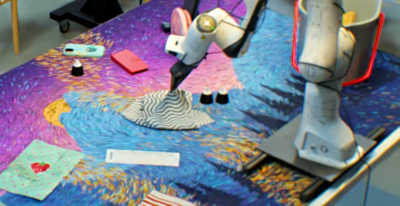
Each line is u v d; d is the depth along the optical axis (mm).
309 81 3161
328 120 3157
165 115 3474
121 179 3196
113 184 3173
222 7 4258
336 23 3011
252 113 3516
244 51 3244
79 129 3458
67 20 5923
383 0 6230
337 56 3040
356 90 3631
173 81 3422
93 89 3691
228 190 3126
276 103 3569
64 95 3659
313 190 3065
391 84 3661
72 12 5812
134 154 3316
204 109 3549
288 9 6144
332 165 3153
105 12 5618
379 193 4094
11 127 3481
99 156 3312
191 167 3242
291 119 3474
